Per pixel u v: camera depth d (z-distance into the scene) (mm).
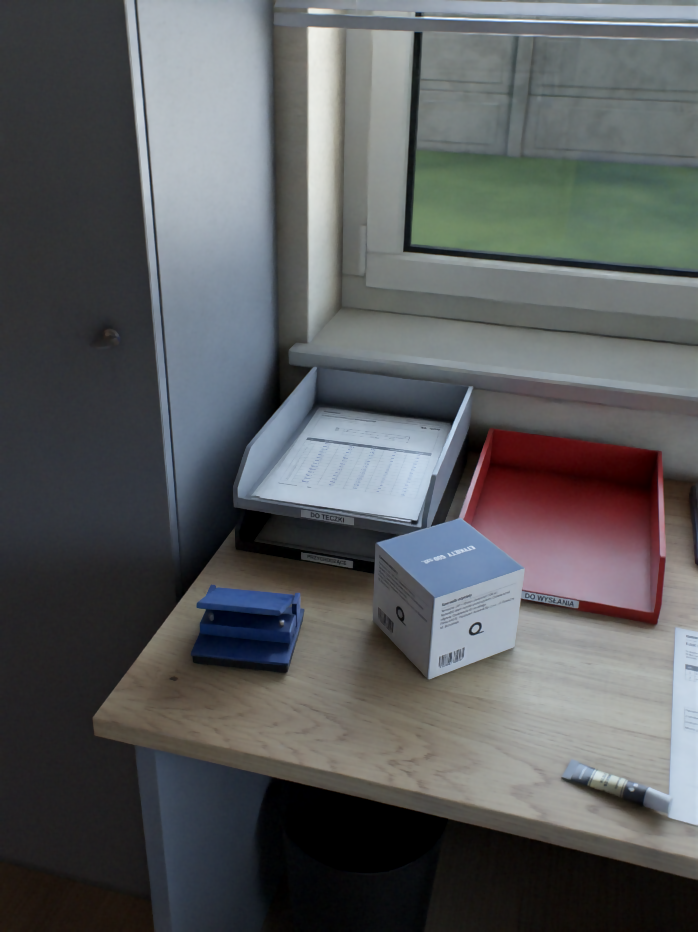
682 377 1407
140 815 1486
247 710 969
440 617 980
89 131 989
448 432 1398
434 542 1057
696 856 824
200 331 1200
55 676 1392
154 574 1248
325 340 1515
